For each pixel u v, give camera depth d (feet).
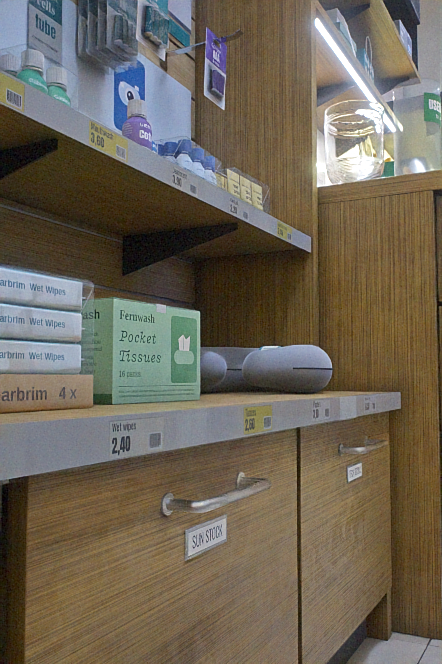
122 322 2.262
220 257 4.766
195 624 1.970
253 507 2.350
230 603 2.172
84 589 1.532
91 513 1.563
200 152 3.648
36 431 1.341
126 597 1.673
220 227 3.764
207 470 2.064
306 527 2.806
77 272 3.693
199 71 4.943
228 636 2.152
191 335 2.629
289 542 2.635
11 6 3.308
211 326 4.766
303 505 2.783
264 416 2.338
